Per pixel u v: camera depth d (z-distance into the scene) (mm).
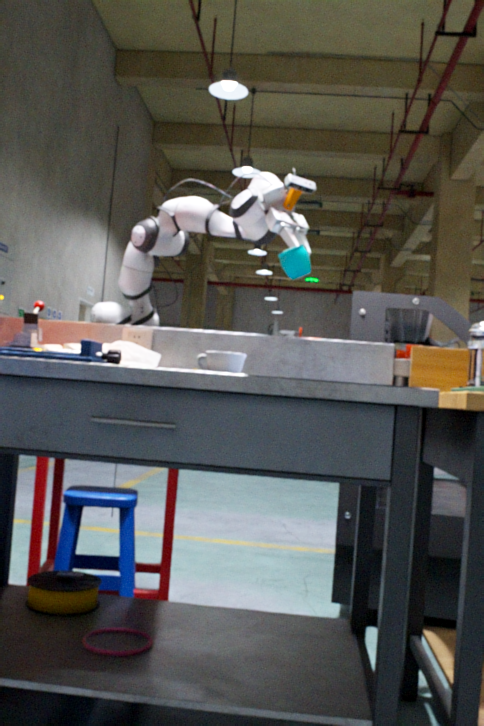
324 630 1837
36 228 8934
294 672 1535
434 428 1790
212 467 1371
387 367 1996
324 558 3571
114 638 1657
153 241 2283
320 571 3290
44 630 1670
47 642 1594
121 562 2210
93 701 1744
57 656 1517
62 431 1397
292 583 3037
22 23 7995
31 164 8609
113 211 12372
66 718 1641
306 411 1363
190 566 3196
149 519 4264
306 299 33919
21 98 8152
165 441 1380
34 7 8286
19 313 8590
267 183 2062
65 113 9628
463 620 1316
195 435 1377
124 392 1392
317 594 2892
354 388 1324
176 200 2269
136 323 2457
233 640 1710
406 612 1922
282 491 6029
